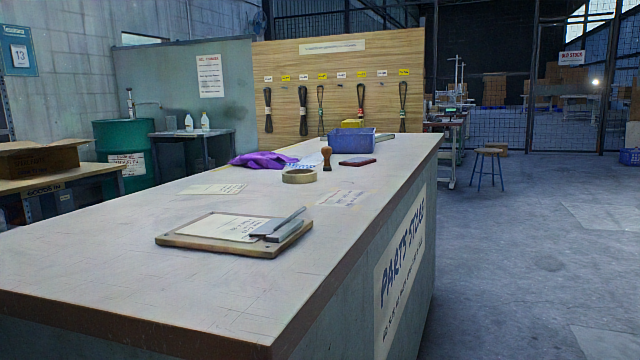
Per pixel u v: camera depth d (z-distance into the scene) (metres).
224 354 0.393
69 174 1.962
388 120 3.543
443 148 6.924
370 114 3.589
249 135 4.110
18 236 0.701
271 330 0.394
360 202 0.836
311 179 1.037
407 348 1.388
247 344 0.380
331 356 0.630
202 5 5.949
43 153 1.996
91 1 4.283
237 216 0.719
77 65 4.165
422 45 3.315
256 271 0.527
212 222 0.689
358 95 3.548
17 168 1.892
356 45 3.509
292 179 1.026
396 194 0.918
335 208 0.801
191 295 0.469
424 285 1.793
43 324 0.490
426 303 1.902
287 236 0.614
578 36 19.153
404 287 1.269
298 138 3.892
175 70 4.272
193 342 0.405
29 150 1.859
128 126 3.917
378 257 0.909
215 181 1.096
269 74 3.863
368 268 0.827
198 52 4.125
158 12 5.158
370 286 0.849
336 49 3.579
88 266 0.563
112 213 0.822
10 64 3.579
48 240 0.675
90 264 0.569
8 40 3.557
